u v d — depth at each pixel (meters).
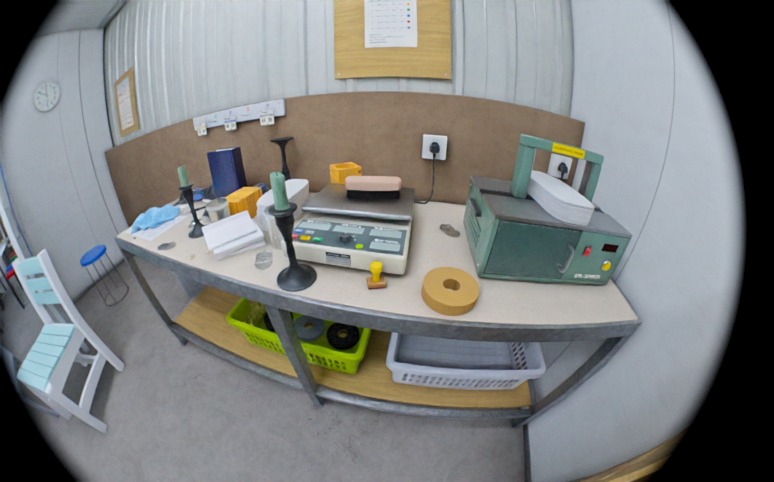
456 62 0.727
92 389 0.481
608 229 0.353
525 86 0.700
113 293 1.304
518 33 0.592
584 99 0.555
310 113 0.851
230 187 0.888
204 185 1.172
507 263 0.458
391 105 0.772
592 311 0.356
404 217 0.575
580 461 0.261
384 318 0.424
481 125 0.725
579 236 0.379
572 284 0.443
